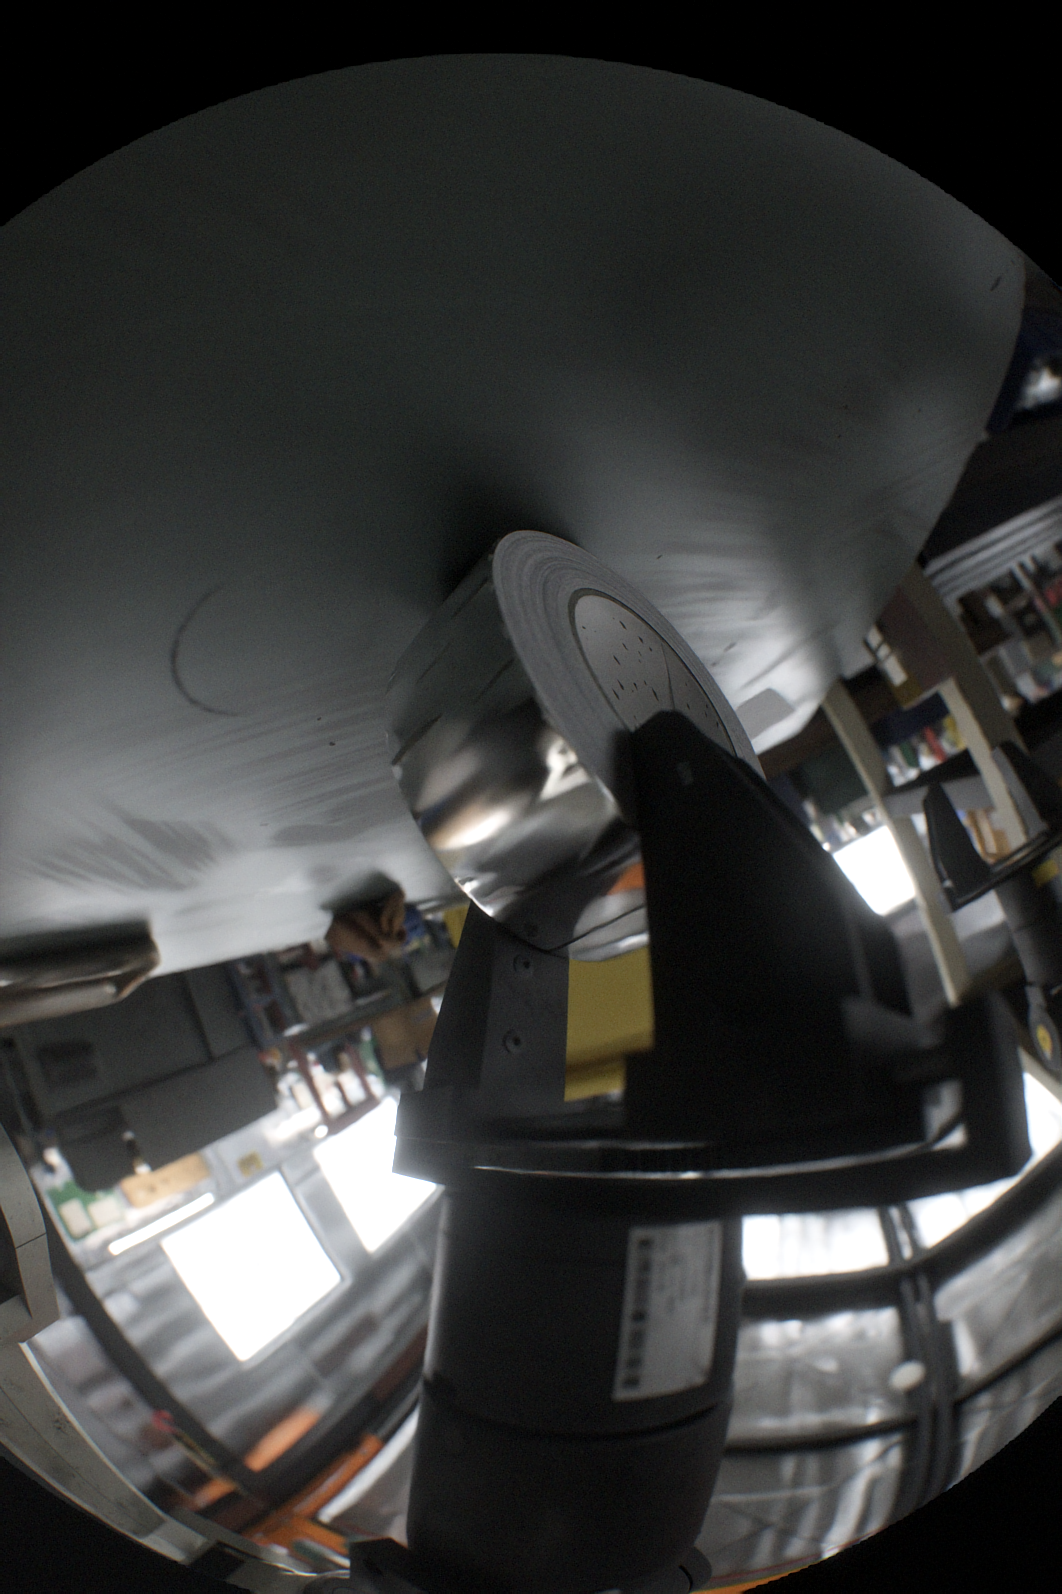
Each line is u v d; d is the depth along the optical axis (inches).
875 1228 217.31
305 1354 142.59
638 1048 53.80
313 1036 71.71
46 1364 59.34
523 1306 2.10
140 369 1.98
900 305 2.47
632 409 4.16
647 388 3.90
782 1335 165.10
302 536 4.35
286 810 10.50
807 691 22.42
